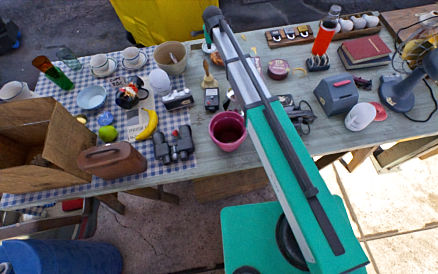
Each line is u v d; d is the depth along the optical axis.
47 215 1.531
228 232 0.564
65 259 0.939
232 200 1.528
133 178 0.840
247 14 2.455
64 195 0.823
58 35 2.457
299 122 0.805
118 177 0.831
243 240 0.553
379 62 1.015
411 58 0.781
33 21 2.599
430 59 0.720
